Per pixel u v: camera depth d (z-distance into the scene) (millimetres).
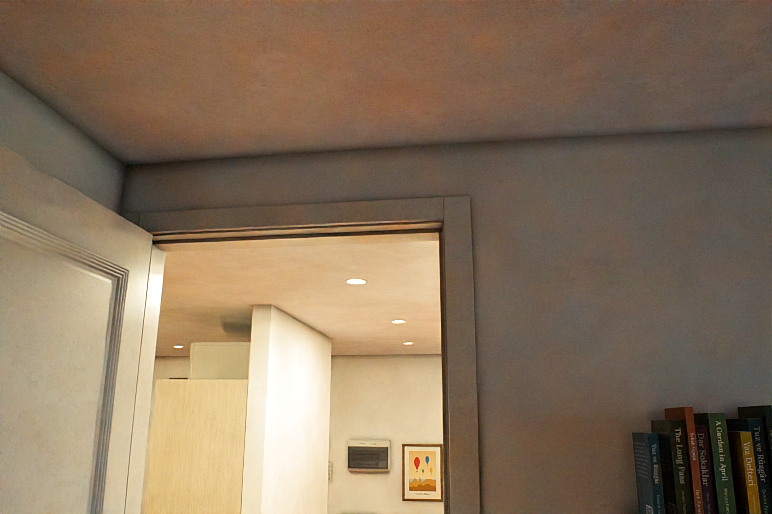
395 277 2450
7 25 1123
